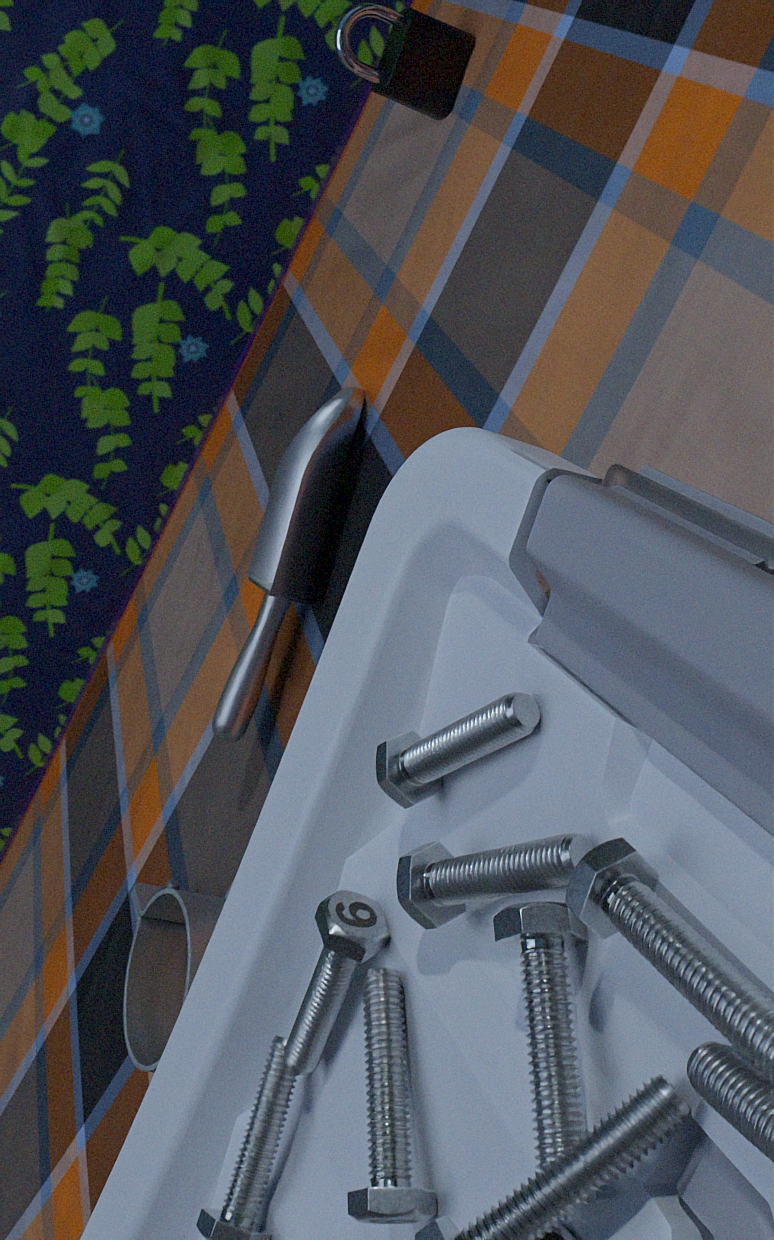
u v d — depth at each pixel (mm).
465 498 162
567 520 141
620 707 126
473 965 131
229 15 659
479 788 146
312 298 640
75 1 642
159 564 703
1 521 702
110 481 709
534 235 440
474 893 129
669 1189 93
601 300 381
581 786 127
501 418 410
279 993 160
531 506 148
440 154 554
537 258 431
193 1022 167
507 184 478
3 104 647
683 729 116
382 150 629
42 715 738
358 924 144
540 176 454
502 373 422
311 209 694
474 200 500
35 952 623
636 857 109
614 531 131
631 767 123
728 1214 84
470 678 157
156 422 706
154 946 444
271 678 495
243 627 546
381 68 569
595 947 115
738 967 96
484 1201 107
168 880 503
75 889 607
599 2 464
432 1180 117
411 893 134
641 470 151
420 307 508
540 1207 89
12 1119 545
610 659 131
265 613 481
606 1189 96
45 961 602
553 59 482
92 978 533
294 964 160
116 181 668
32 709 735
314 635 474
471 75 556
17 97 647
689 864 110
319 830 164
